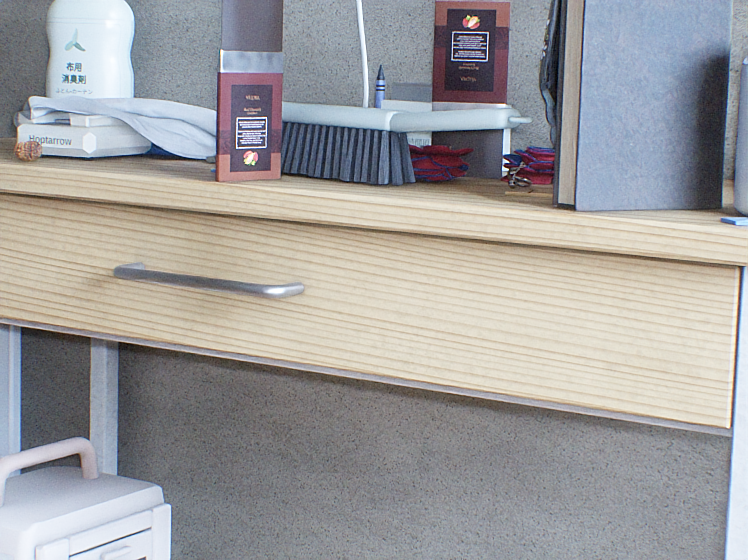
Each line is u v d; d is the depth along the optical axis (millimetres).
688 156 1219
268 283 1334
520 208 1197
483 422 1716
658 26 1193
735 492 1142
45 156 1554
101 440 1938
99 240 1424
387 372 1283
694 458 1596
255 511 1884
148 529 1729
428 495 1760
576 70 1192
